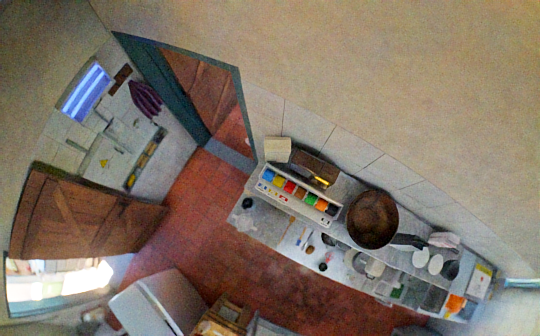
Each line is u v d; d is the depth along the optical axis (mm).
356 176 959
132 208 1787
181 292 1904
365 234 912
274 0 360
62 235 986
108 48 923
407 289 1480
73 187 979
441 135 424
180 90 1773
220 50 627
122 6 559
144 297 1366
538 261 339
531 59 104
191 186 2657
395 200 938
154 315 1317
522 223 361
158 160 2131
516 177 297
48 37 461
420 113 418
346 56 412
